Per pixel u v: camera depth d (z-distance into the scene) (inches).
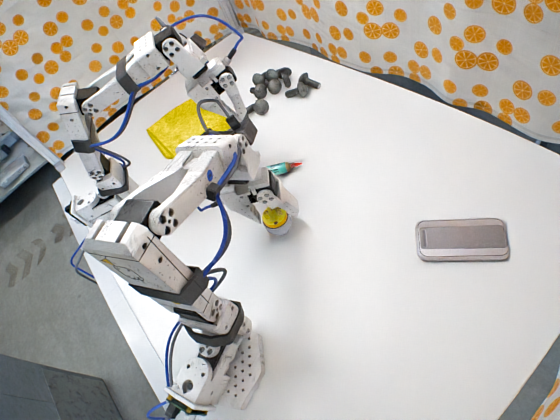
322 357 15.27
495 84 18.36
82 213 21.80
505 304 14.22
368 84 24.63
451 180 18.39
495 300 14.45
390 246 17.30
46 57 25.98
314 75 27.01
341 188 20.16
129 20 28.56
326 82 26.09
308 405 14.30
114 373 49.70
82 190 27.40
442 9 17.34
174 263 10.07
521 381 12.43
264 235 19.84
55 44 26.01
